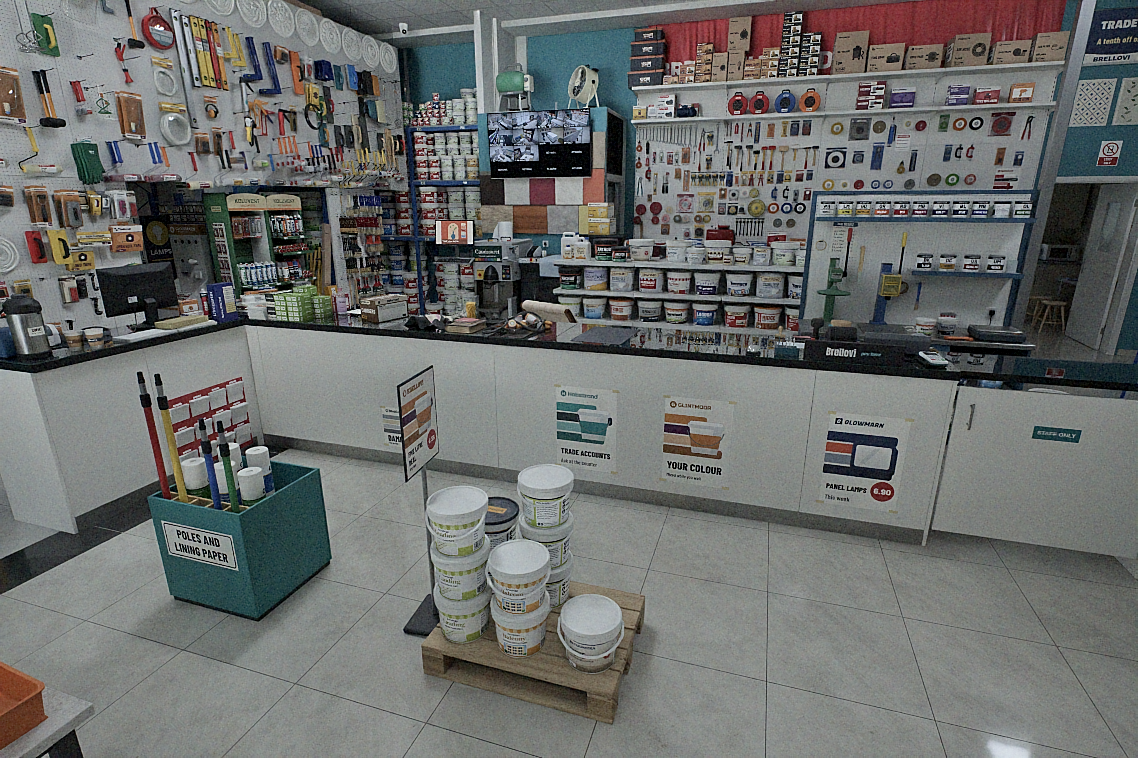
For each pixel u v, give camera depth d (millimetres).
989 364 3127
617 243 6984
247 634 2621
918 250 4806
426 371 2468
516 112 7755
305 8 6848
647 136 8426
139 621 2703
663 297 6722
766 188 8129
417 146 8971
